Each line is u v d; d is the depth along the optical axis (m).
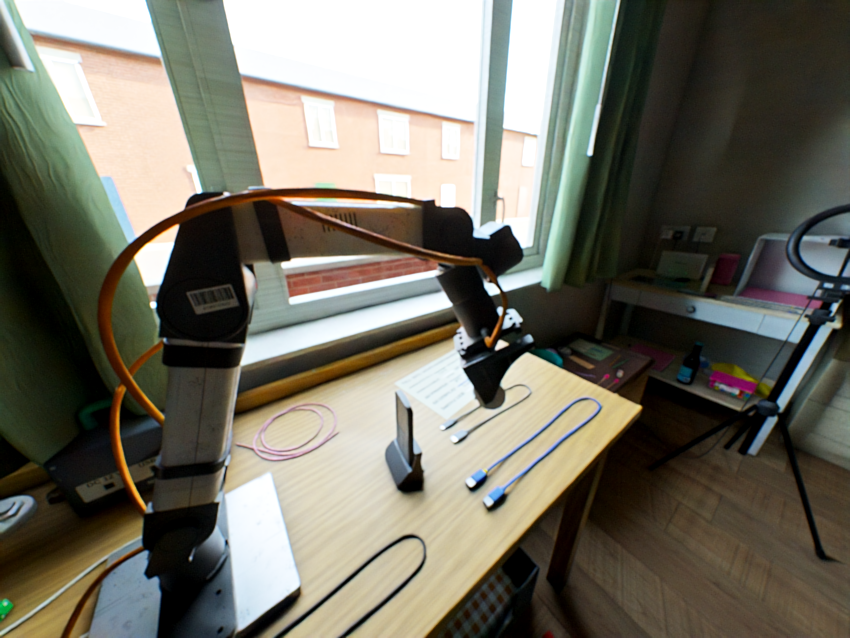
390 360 0.862
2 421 0.369
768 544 1.046
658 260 1.949
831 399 1.284
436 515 0.435
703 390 1.538
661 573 0.969
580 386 0.729
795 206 1.444
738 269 1.654
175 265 0.213
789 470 1.325
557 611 0.883
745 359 1.718
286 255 0.255
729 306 1.336
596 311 1.886
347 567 0.375
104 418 0.477
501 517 0.431
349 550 0.393
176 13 0.557
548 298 1.460
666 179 1.819
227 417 0.294
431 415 0.638
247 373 0.699
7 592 0.359
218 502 0.307
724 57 1.518
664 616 0.870
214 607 0.321
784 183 1.455
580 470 0.504
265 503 0.441
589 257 1.205
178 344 0.241
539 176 1.363
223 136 0.638
